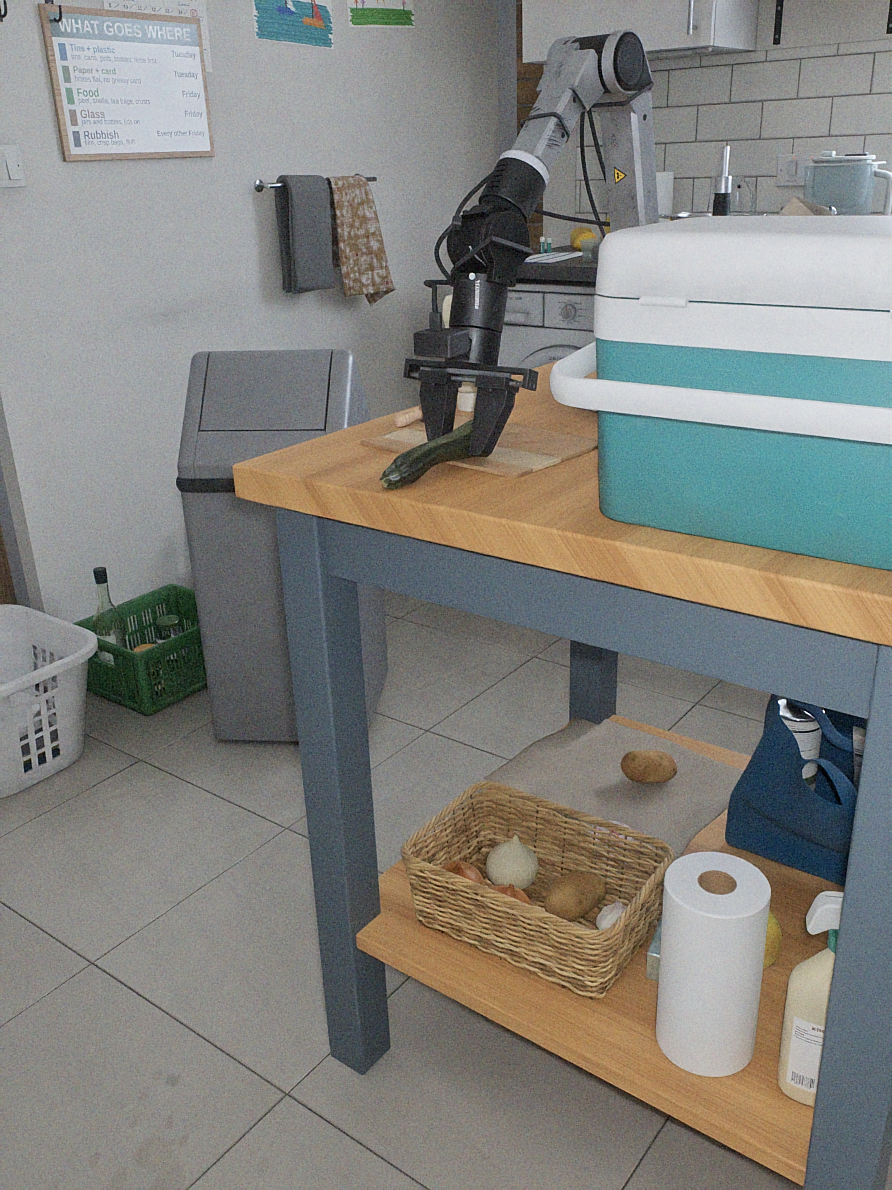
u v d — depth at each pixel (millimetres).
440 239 1107
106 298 2520
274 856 1983
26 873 1963
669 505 913
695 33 2812
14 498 2473
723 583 856
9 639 2472
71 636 2335
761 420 772
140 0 2425
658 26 2864
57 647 2378
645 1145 1384
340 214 2980
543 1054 1528
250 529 2151
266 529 2147
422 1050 1542
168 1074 1519
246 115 2738
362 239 3058
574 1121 1421
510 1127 1416
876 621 788
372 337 3309
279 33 2765
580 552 931
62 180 2368
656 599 953
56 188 2360
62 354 2458
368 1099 1466
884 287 749
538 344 3145
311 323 3083
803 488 837
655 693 2519
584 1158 1369
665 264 839
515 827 1518
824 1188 1046
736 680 930
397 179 3248
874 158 2755
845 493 818
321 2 2858
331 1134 1416
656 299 847
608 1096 1457
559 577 1011
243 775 2248
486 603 1079
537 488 1057
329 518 1115
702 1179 1336
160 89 2505
